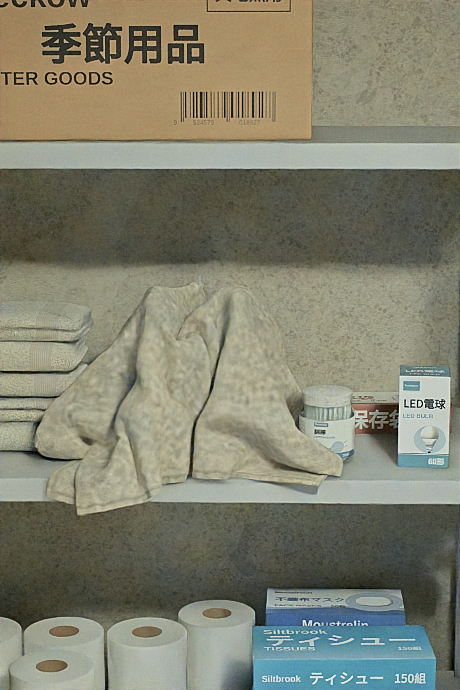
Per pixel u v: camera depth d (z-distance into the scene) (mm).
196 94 1779
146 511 2241
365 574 2251
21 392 1934
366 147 1744
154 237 2162
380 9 2093
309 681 1912
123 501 1786
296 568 2252
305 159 1749
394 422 2033
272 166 1751
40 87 1772
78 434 1890
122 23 1761
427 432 1864
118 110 1780
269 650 1933
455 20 2093
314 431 1868
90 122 1782
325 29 2100
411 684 1914
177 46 1767
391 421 2032
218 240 2160
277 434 1801
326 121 2124
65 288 2179
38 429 1886
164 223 2158
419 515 2231
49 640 2076
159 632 2117
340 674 1910
